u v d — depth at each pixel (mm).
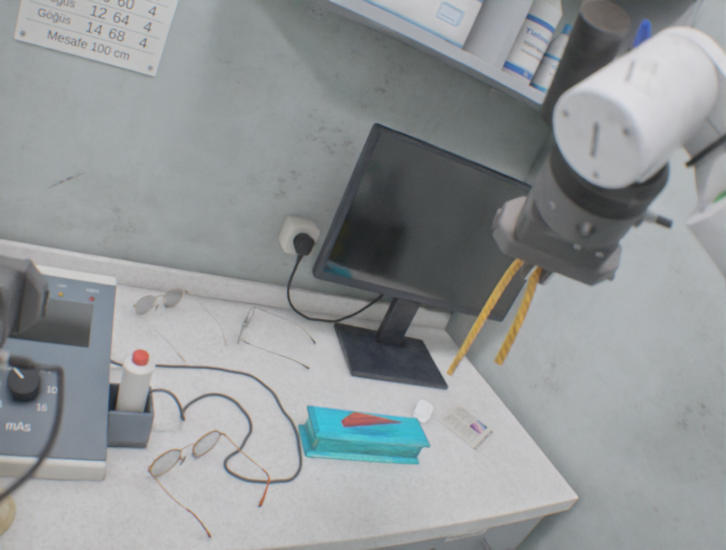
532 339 1170
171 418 733
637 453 895
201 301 1041
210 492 648
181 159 918
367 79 977
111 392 652
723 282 811
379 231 980
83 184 865
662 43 285
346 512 713
